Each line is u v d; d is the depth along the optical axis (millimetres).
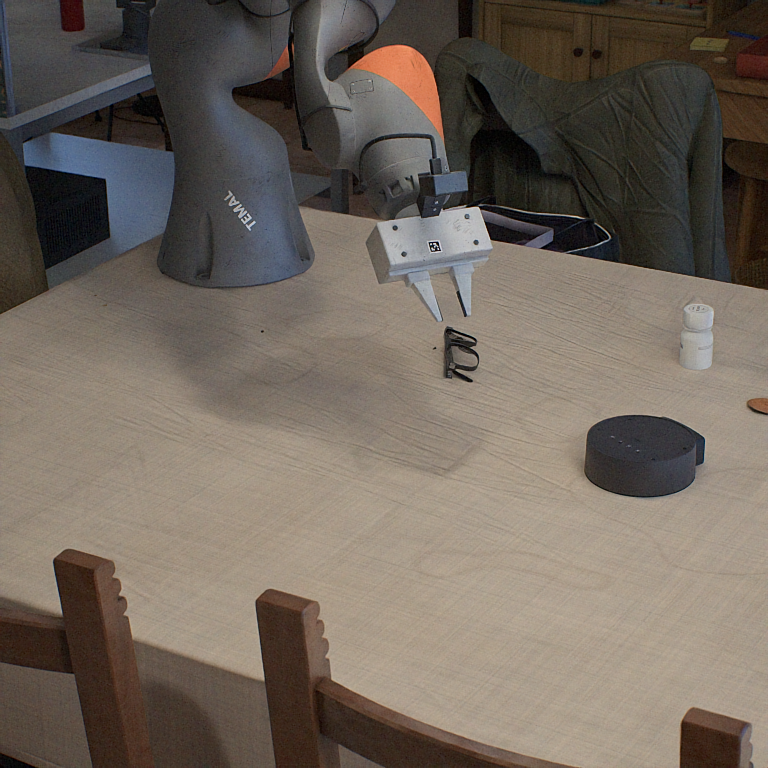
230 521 2062
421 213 2110
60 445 2244
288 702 1587
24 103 3709
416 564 1970
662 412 2310
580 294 2680
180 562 1979
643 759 1645
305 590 1923
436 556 1985
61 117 3776
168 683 1843
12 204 2804
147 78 4012
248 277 2713
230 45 2599
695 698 1733
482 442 2238
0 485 2148
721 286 2695
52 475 2170
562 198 3304
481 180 3408
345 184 4883
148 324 2594
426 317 2606
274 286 2723
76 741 1951
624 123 3142
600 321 2585
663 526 2040
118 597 1638
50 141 5257
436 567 1964
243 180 2685
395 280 2114
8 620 1677
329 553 1994
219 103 2644
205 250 2727
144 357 2488
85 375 2435
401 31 6117
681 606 1885
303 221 2986
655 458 2097
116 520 2067
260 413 2321
